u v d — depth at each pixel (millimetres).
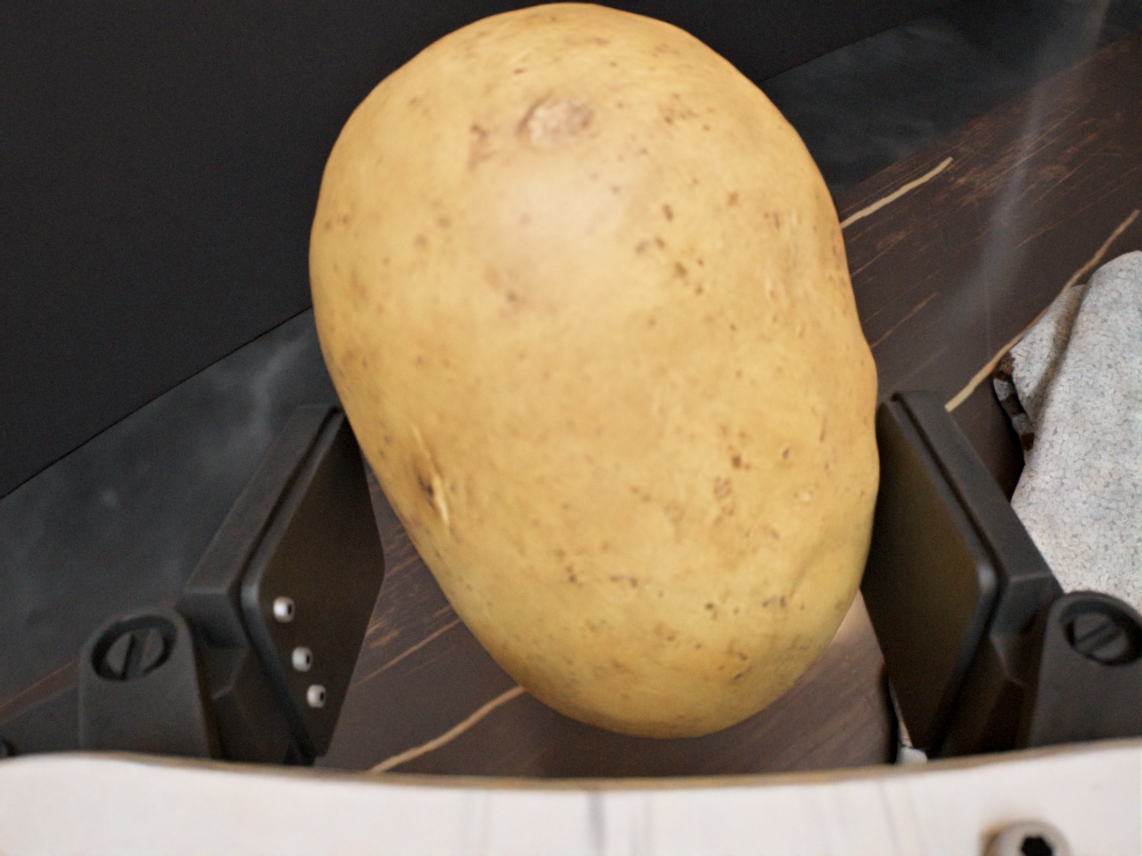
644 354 75
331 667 95
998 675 68
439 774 218
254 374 314
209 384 314
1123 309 222
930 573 83
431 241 75
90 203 240
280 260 306
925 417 93
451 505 87
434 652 239
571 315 74
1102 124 359
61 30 195
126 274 267
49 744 65
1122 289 222
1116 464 201
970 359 279
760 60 384
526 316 74
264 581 77
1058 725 55
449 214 74
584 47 78
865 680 219
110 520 280
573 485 79
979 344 283
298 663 83
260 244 295
